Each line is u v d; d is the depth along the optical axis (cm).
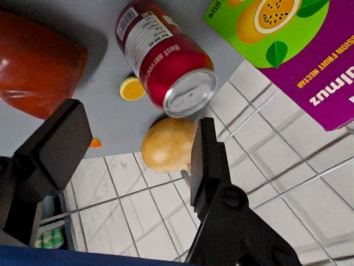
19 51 13.7
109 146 37.4
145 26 15.8
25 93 16.2
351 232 29.6
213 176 6.8
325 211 31.8
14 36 13.6
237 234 5.6
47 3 15.9
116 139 36.6
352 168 29.1
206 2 22.8
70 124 8.7
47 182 7.8
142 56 15.3
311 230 33.4
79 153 9.9
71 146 9.0
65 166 8.7
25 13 15.7
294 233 35.3
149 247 72.8
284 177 36.1
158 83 14.2
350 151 29.2
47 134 7.4
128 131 36.5
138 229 78.5
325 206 31.7
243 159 42.3
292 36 16.7
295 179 34.8
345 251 30.3
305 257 34.3
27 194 7.1
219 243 5.4
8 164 6.7
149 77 14.7
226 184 6.9
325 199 31.7
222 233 5.6
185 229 57.3
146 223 73.6
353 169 29.1
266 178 35.0
